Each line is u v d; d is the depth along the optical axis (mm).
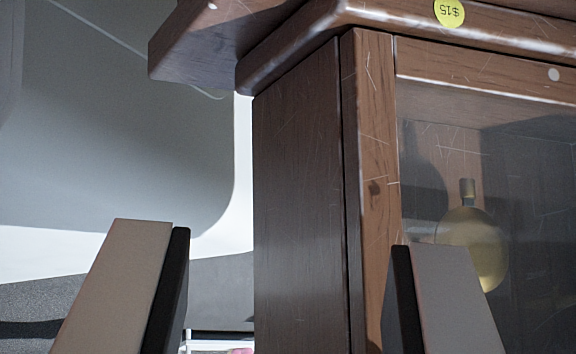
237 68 625
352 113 518
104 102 749
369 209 502
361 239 497
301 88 570
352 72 522
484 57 561
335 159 526
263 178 603
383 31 540
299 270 549
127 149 771
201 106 875
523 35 563
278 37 576
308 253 542
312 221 542
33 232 897
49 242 936
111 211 832
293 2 555
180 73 649
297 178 563
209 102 888
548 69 579
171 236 113
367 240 497
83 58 734
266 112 609
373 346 483
